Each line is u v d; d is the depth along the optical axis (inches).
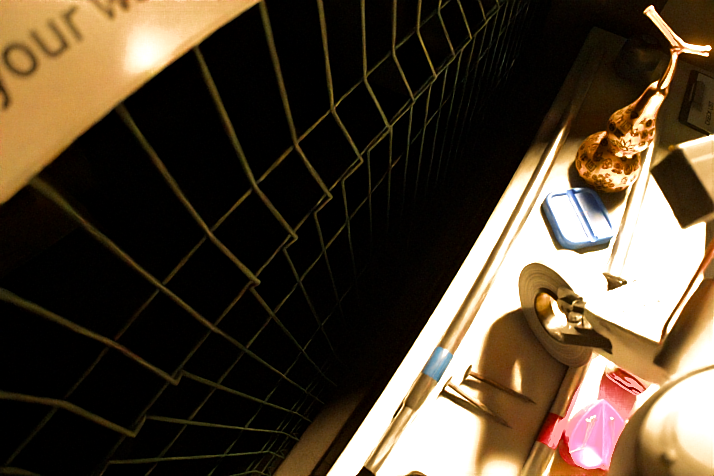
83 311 51.26
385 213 58.14
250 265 54.46
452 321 19.51
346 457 16.99
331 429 39.37
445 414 17.84
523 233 22.72
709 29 34.94
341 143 65.49
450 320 20.23
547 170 23.97
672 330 7.78
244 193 11.36
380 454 16.28
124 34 5.41
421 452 16.99
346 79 74.12
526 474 15.54
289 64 77.40
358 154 14.22
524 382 18.40
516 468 16.37
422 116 68.25
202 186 61.96
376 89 72.30
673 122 27.37
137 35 5.61
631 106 19.82
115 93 5.81
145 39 5.76
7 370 46.75
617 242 21.38
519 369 18.75
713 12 33.68
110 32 5.20
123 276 54.04
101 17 4.97
